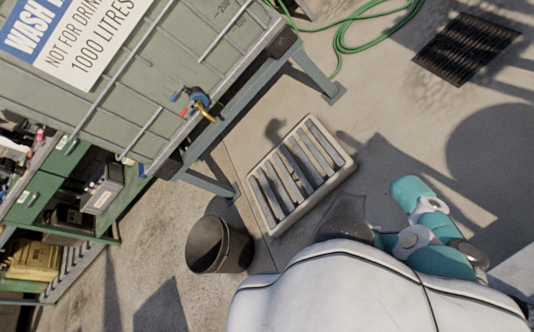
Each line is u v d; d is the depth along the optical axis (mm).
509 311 73
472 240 1018
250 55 1313
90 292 2673
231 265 1504
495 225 993
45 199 2079
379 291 72
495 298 75
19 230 3019
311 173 1492
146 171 1512
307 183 1484
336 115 1625
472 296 75
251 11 1207
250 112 2155
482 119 1145
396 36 1569
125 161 2531
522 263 456
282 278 86
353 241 82
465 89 1230
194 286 1825
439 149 1205
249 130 2079
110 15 1031
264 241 1608
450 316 71
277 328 75
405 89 1413
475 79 1220
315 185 1520
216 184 1802
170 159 1522
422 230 109
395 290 72
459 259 94
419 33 1483
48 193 2057
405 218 1187
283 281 84
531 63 1110
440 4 1469
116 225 2860
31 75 1074
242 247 1545
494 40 1233
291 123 1832
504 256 947
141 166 2403
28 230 3058
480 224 1020
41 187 2010
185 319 1764
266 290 92
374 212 1279
